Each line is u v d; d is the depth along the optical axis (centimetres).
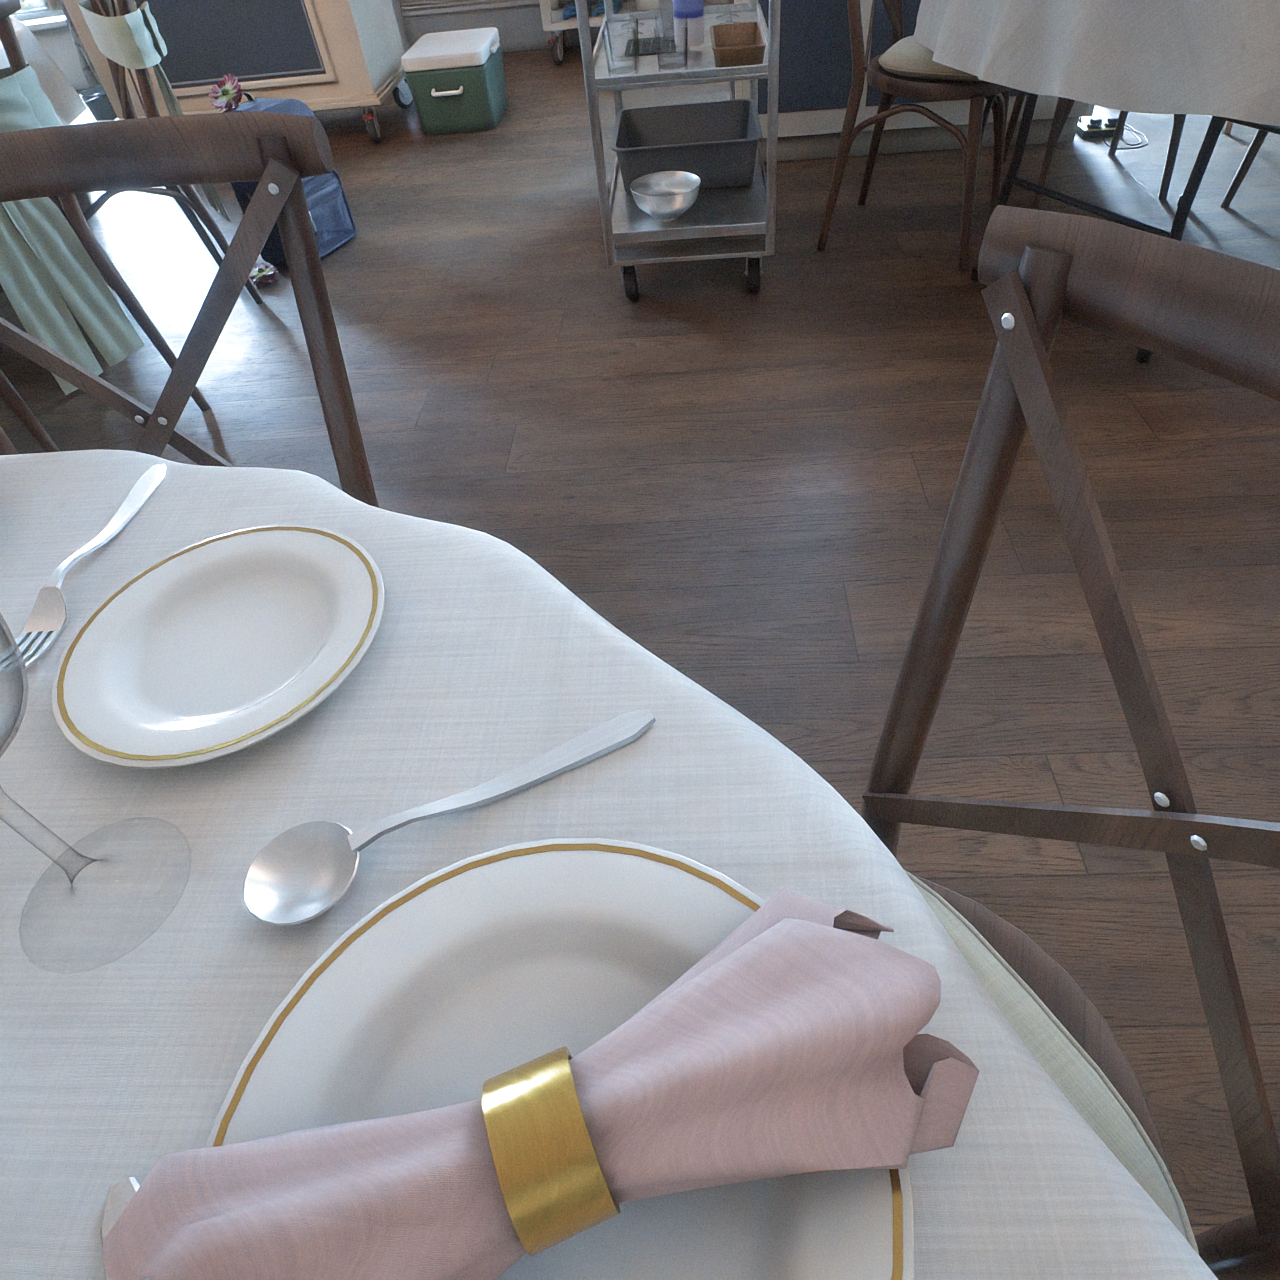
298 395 209.8
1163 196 253.7
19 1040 28.8
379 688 38.9
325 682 37.4
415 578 44.0
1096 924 103.6
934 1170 24.3
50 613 43.6
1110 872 108.1
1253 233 234.3
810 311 219.9
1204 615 137.3
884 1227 22.2
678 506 167.1
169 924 31.4
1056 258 39.5
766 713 130.2
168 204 322.5
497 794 33.9
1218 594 140.3
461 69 338.3
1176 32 136.4
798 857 31.5
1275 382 35.2
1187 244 36.3
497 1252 20.7
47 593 43.8
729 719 36.5
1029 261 40.3
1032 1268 22.6
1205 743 120.4
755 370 201.1
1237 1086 44.1
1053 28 149.4
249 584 44.0
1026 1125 24.9
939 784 119.2
